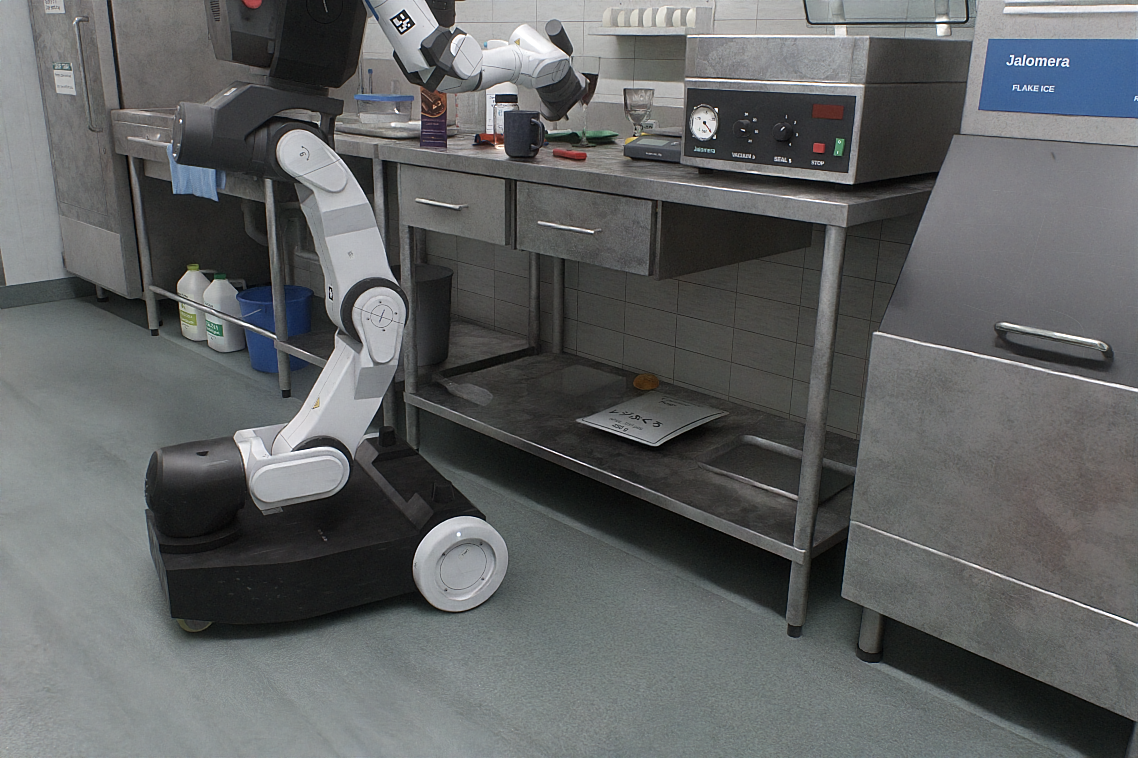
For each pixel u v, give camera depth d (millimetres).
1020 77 1695
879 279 2398
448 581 2041
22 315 4255
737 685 1846
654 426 2457
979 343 1619
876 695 1825
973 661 1933
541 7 2985
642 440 2403
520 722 1734
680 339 2880
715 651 1950
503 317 3420
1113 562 1529
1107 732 1735
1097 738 1720
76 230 4226
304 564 1927
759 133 1898
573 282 3141
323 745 1668
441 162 2406
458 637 1981
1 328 4057
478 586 2082
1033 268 1604
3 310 4329
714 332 2787
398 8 1682
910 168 1928
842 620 2065
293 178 1872
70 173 4138
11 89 4176
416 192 2521
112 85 3743
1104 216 1563
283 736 1688
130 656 1901
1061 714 1781
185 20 3875
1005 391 1590
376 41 3589
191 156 1786
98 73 3720
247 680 1835
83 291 4575
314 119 3667
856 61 1732
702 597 2143
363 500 2180
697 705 1788
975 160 1724
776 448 2408
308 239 4213
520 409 2665
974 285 1655
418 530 2036
